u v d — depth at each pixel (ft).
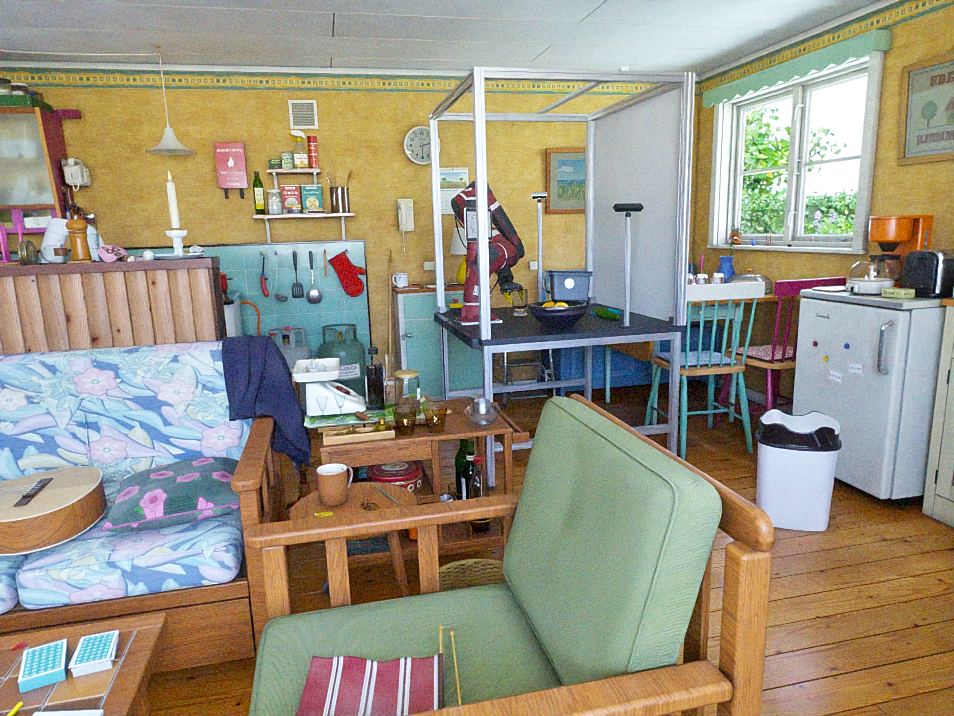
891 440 8.416
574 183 14.856
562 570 3.732
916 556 7.474
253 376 7.032
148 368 6.917
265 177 13.411
